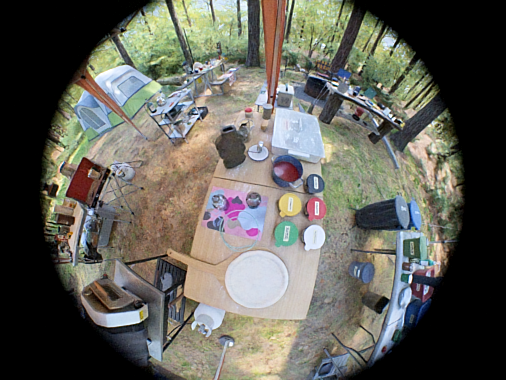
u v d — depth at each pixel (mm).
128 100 2191
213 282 383
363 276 767
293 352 612
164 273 859
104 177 791
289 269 403
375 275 922
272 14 263
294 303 342
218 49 2533
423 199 1289
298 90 2600
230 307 341
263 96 1285
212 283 381
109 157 1867
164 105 1190
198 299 348
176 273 876
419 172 1574
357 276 843
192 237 1229
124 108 2120
